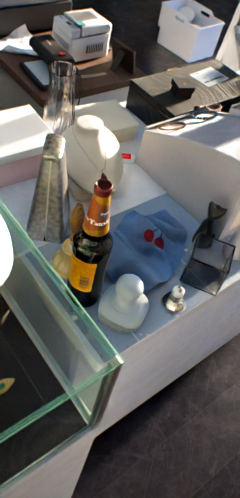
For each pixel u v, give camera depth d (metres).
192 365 1.676
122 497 1.444
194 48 3.485
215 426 1.649
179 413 1.659
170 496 1.469
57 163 0.793
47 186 0.824
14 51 1.745
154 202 1.044
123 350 0.777
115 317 0.782
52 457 0.665
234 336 1.816
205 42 3.529
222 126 1.028
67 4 1.908
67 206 0.930
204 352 1.644
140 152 1.099
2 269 0.539
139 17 3.998
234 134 0.976
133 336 0.799
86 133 0.946
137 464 1.518
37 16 1.860
